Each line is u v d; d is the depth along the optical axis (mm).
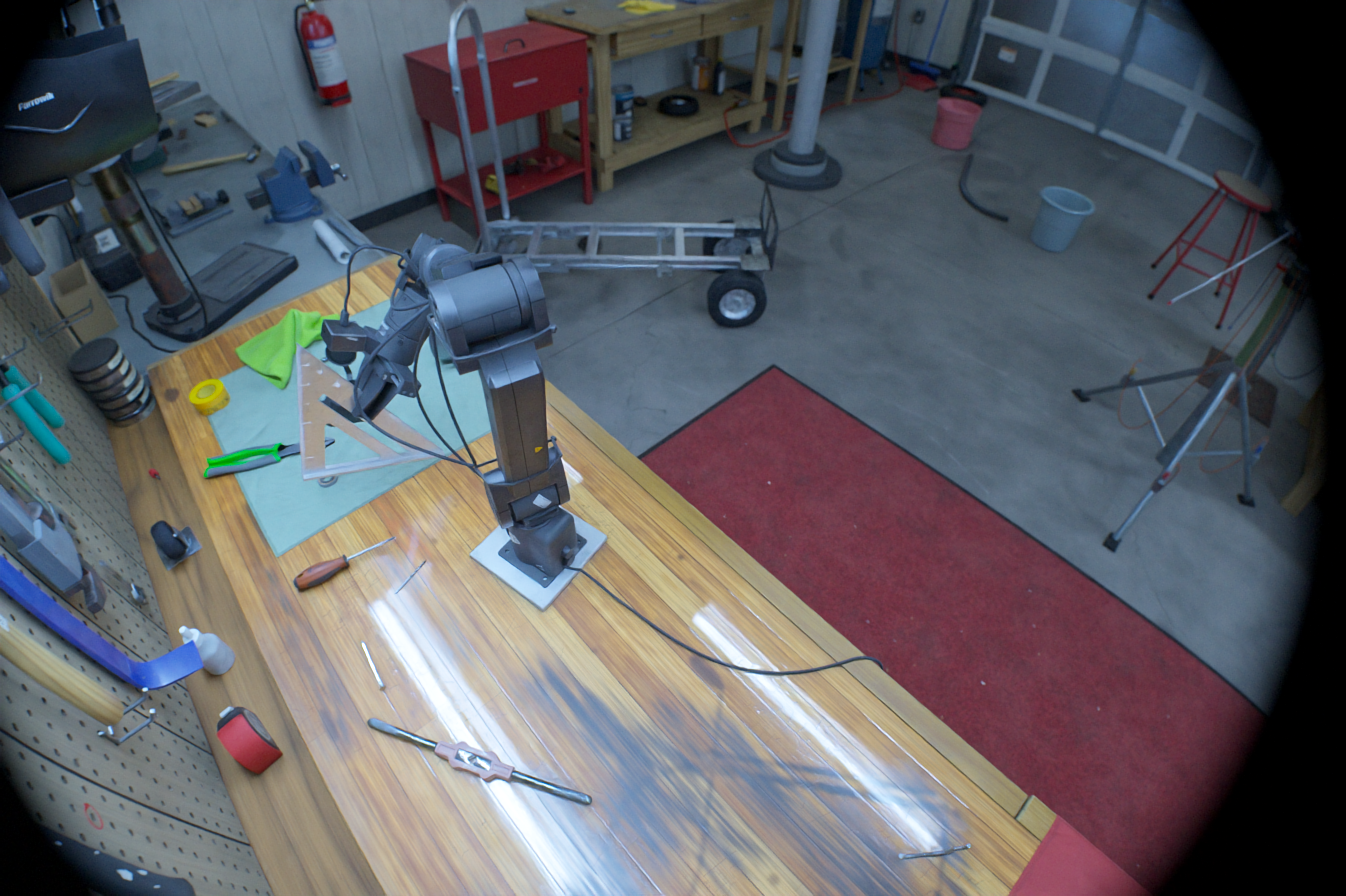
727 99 3944
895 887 572
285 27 2454
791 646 754
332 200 3061
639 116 3741
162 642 747
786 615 783
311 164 1551
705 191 3510
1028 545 1883
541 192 3529
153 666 608
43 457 686
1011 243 3139
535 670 739
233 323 1257
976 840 596
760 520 1971
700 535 867
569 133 3728
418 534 873
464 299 509
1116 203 3517
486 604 798
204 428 1021
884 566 1849
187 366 1135
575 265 2562
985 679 1600
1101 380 2410
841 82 4868
